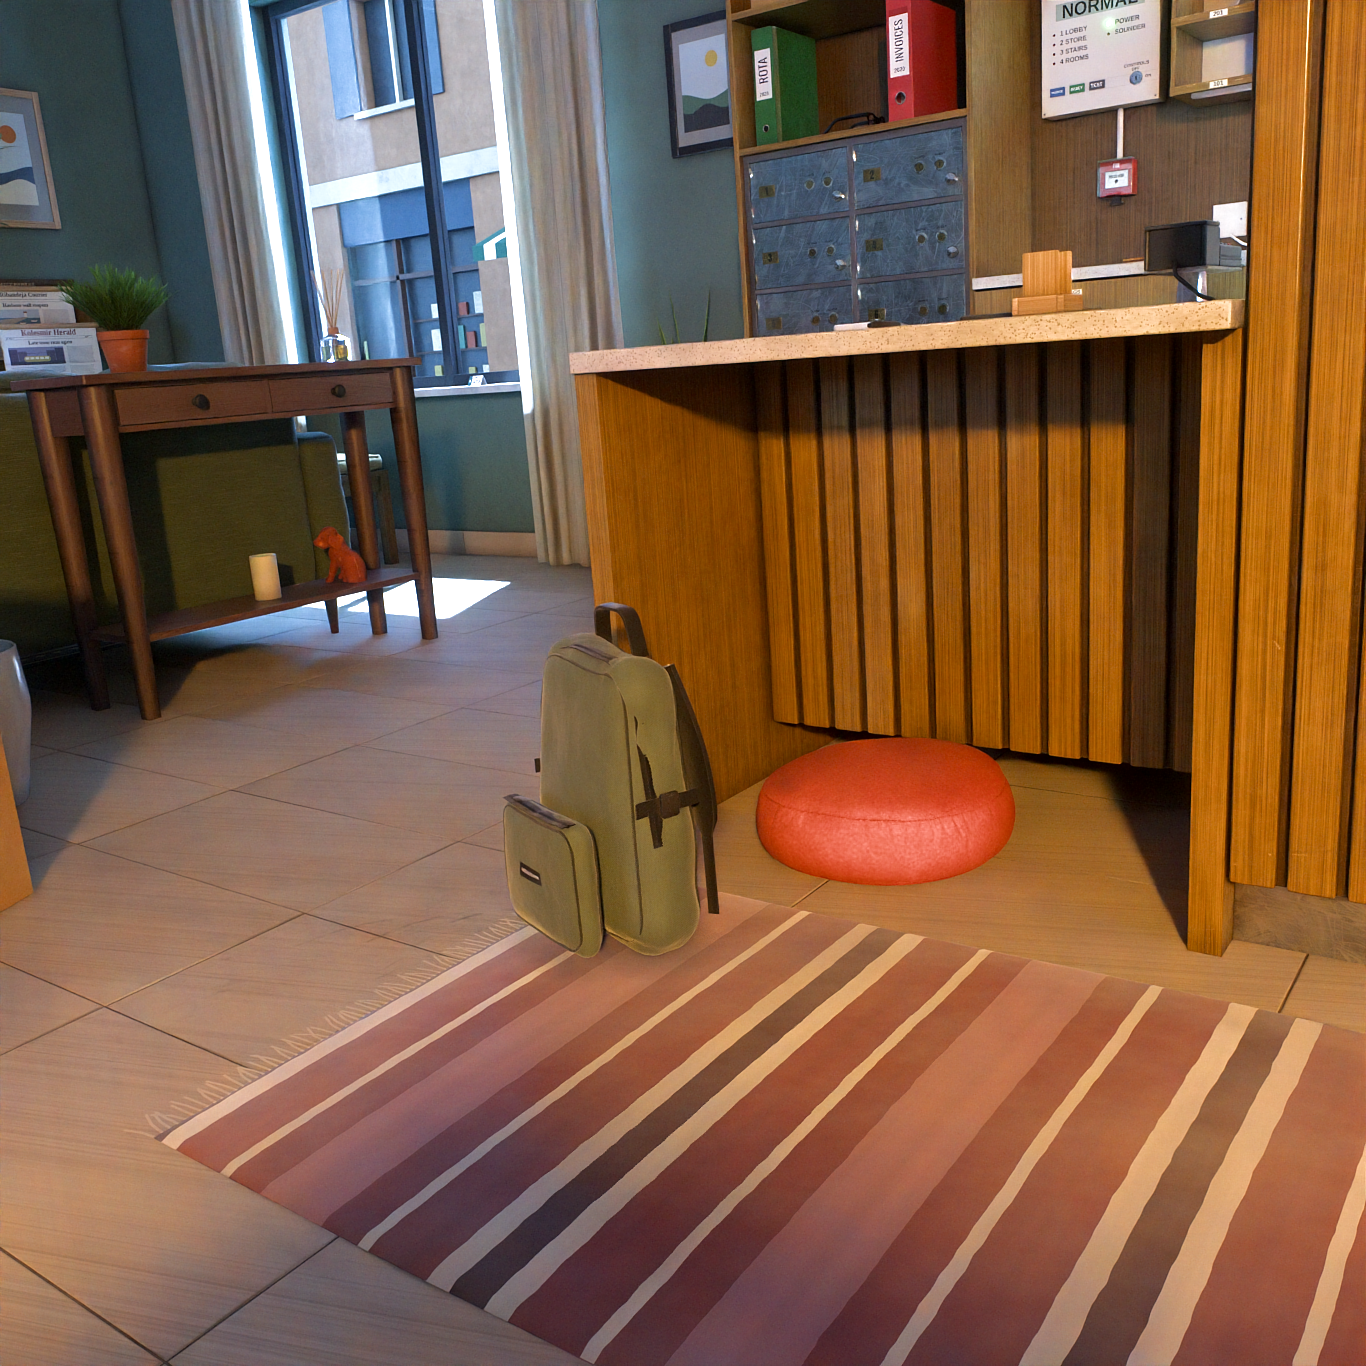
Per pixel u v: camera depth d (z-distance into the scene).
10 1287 1.104
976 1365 0.939
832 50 3.983
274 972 1.667
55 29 5.752
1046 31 3.525
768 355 1.638
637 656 1.551
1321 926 1.503
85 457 3.160
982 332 1.467
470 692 3.067
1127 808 2.025
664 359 1.733
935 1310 0.996
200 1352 1.013
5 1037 1.544
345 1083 1.379
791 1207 1.127
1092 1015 1.409
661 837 1.551
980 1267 1.038
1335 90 1.250
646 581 1.958
